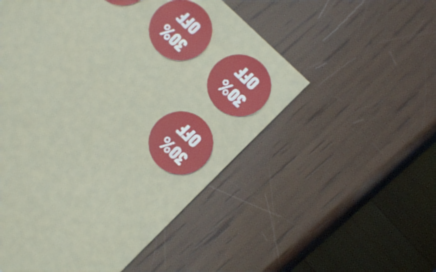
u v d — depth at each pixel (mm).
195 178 366
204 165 367
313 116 371
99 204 365
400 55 375
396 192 1179
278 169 367
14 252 362
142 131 369
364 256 1166
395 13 378
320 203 365
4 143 369
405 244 1169
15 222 364
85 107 371
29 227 363
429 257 1166
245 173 367
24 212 364
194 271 361
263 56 374
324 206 365
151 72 373
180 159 367
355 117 371
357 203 369
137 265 361
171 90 372
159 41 375
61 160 367
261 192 366
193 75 373
